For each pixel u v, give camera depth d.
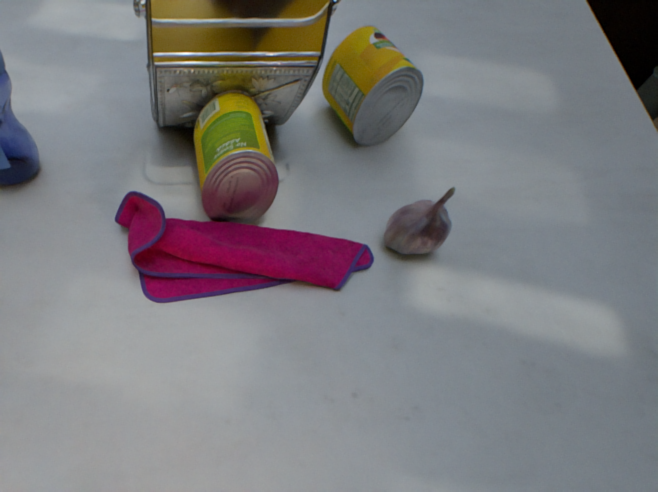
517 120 0.453
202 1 0.288
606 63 0.517
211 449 0.264
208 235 0.349
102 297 0.325
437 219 0.313
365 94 0.377
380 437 0.268
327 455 0.262
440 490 0.252
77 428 0.270
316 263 0.326
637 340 0.308
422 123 0.448
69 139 0.429
